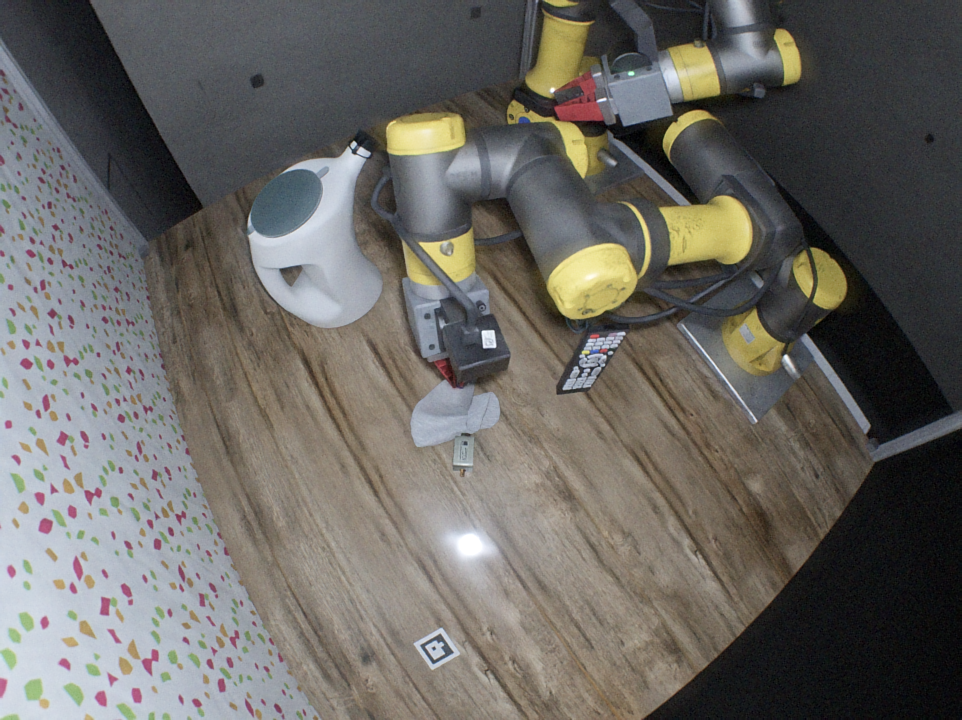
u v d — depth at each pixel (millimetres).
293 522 547
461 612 505
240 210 778
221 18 789
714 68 344
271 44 933
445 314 375
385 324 673
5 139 315
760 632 1161
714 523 549
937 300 1424
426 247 362
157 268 723
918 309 1551
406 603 509
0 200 293
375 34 1075
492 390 632
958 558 1170
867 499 1339
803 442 596
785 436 601
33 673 141
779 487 567
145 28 686
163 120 917
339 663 470
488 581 523
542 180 315
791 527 539
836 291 457
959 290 1285
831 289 457
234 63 916
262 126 1135
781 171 2025
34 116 396
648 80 371
